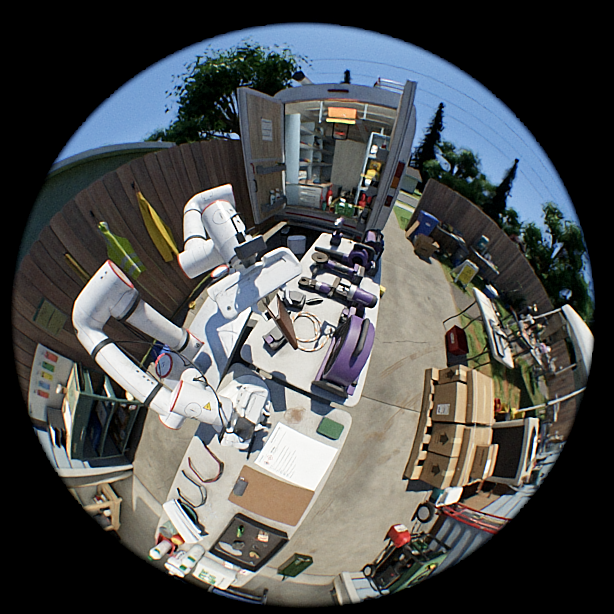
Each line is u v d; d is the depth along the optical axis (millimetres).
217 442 391
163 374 398
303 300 719
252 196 1368
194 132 2102
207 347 685
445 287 2063
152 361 1150
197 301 1635
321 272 902
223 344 702
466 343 1225
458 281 2273
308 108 900
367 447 885
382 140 948
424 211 2321
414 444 822
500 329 719
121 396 715
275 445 414
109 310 174
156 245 926
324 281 859
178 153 566
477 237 1979
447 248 2867
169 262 1185
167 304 1344
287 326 266
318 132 1397
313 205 2107
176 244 1175
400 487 597
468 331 1488
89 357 416
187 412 199
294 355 616
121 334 800
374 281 889
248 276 259
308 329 686
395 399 1110
